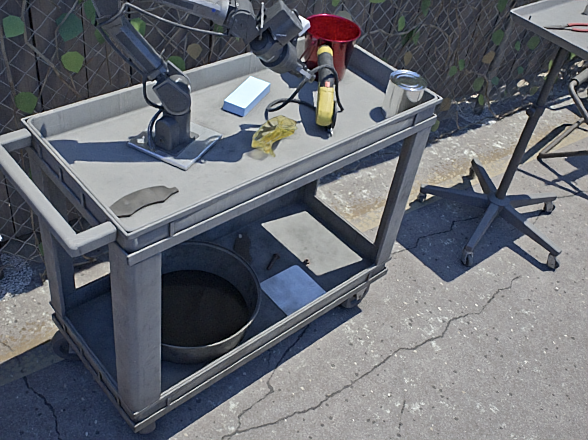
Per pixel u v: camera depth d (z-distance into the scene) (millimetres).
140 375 1521
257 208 2241
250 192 1416
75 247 1190
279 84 1825
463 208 2779
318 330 2183
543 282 2505
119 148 1514
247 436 1863
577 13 2367
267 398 1964
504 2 2785
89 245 1209
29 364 1939
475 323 2302
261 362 2057
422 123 1762
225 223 2164
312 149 1616
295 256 2177
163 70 1415
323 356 2107
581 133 3375
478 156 3087
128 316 1380
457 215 2738
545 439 1989
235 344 1848
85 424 1824
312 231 2280
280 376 2028
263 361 2061
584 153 2965
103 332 1848
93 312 1895
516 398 2087
